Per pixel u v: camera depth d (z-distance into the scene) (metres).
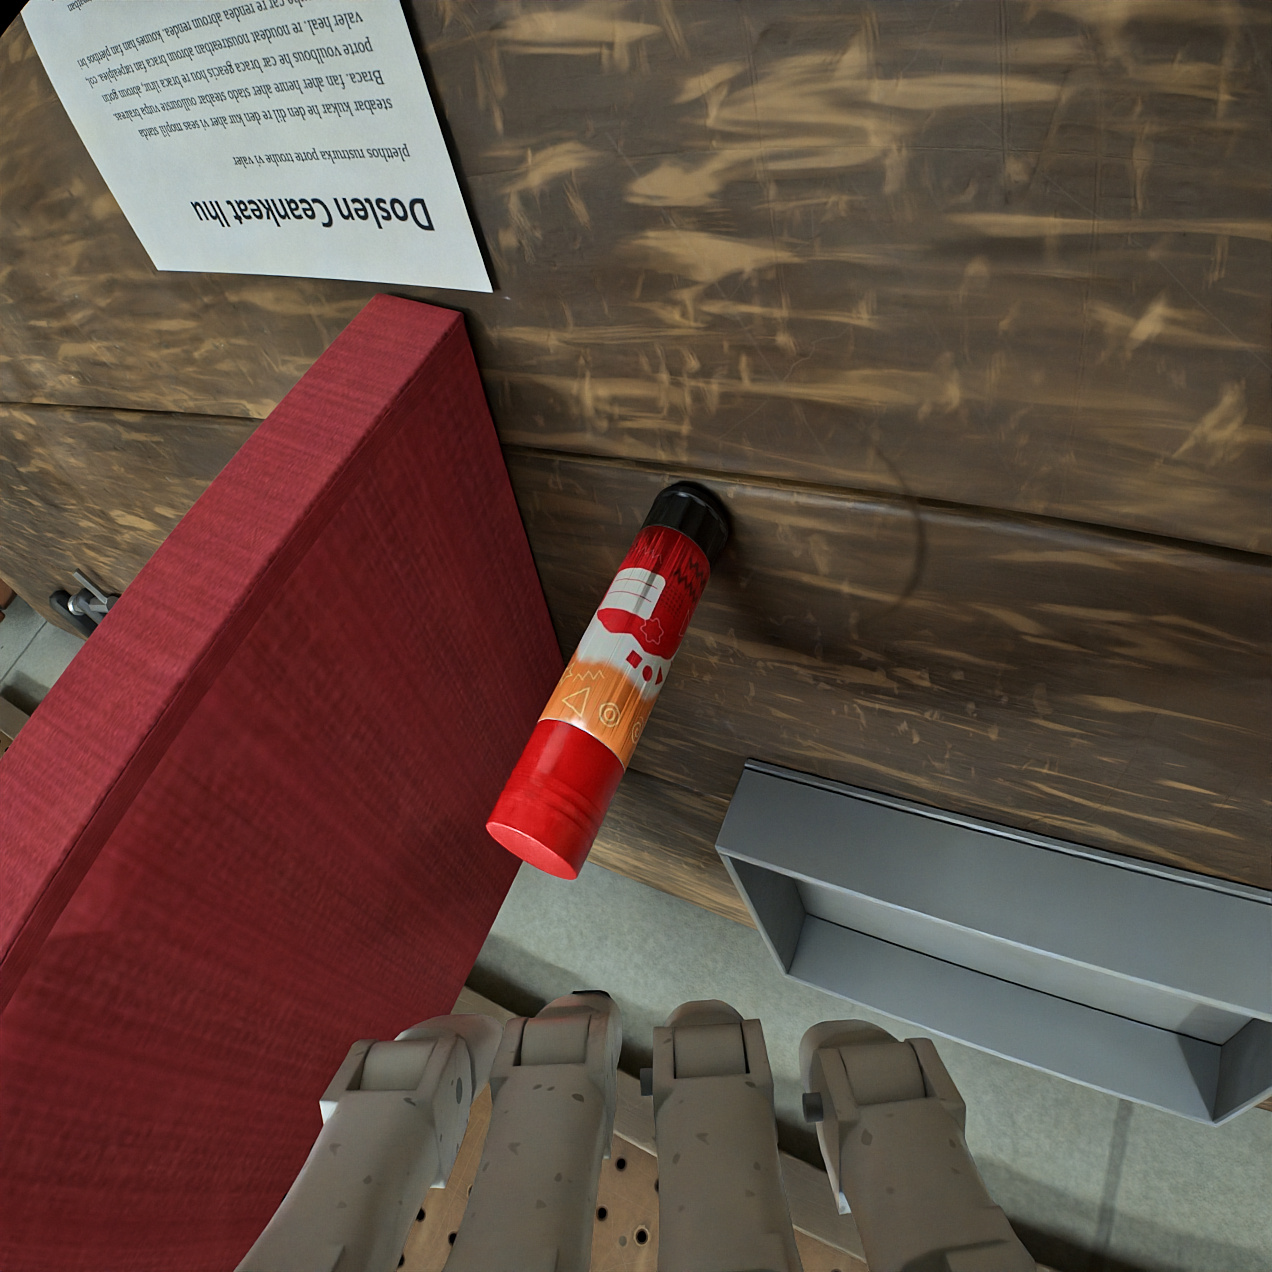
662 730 0.295
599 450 0.186
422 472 0.169
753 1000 0.448
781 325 0.137
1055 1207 0.350
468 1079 0.098
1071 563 0.147
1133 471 0.127
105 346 0.256
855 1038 0.096
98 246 0.209
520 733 0.262
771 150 0.113
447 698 0.209
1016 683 0.183
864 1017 0.426
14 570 0.717
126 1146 0.133
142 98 0.152
